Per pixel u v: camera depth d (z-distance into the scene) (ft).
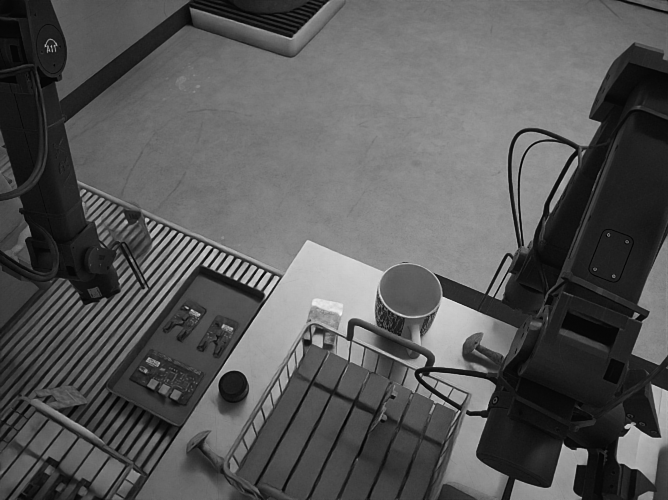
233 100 7.927
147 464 2.513
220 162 7.132
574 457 2.079
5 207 2.582
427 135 7.570
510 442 1.325
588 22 9.565
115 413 2.656
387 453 2.072
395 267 2.253
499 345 2.367
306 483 1.906
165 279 3.145
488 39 9.115
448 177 7.077
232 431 2.107
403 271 2.300
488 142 7.518
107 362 2.819
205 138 7.410
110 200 3.502
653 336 5.712
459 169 7.174
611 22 9.594
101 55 7.693
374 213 6.661
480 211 6.729
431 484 1.904
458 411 2.105
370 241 6.393
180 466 2.021
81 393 2.712
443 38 9.091
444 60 8.697
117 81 8.140
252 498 1.916
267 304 2.463
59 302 3.031
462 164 7.233
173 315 2.987
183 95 7.970
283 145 7.364
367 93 8.112
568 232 1.911
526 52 8.912
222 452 2.057
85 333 2.918
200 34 8.970
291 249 6.289
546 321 1.229
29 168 1.874
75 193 2.048
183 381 2.749
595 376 1.181
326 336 2.340
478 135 7.601
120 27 7.818
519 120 7.830
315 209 6.675
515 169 7.204
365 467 1.945
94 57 7.588
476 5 9.796
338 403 2.089
